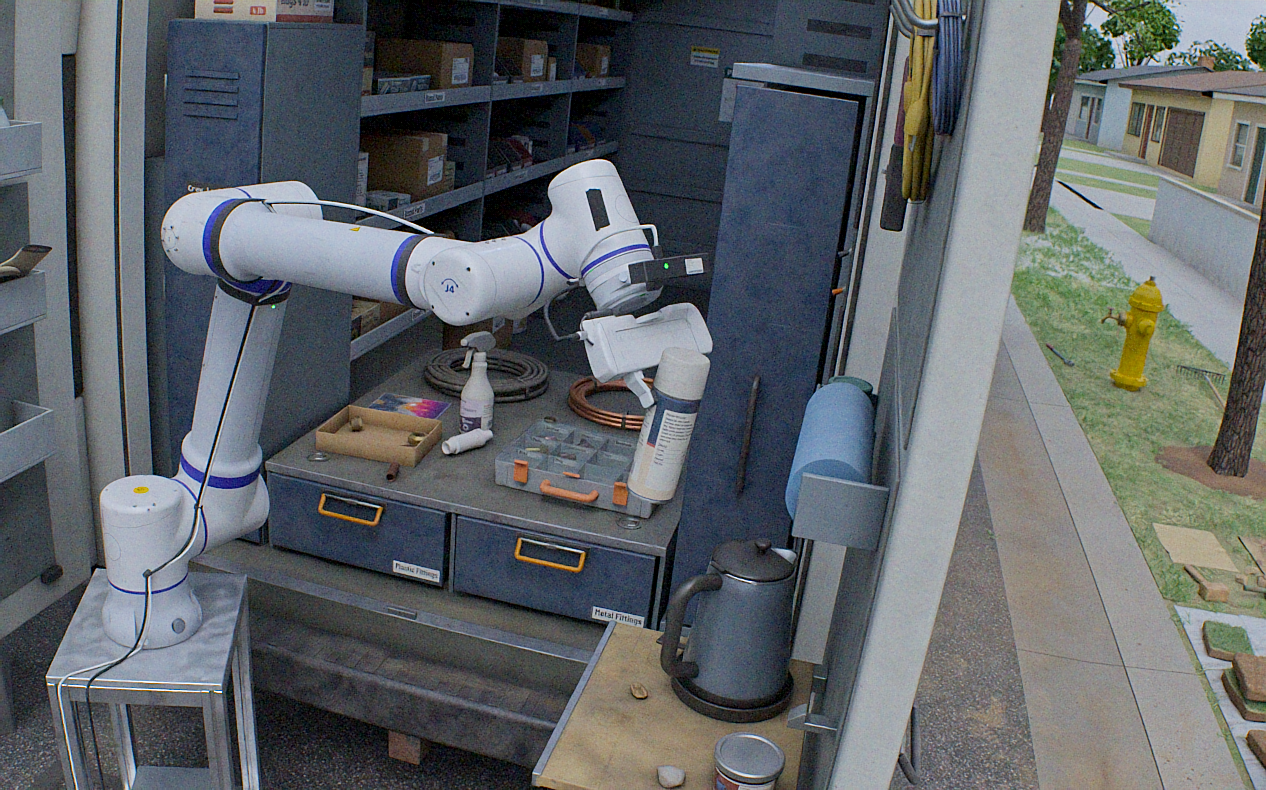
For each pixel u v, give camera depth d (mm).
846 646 1269
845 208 2240
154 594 1847
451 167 3649
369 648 2398
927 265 1058
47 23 1962
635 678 1542
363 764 2691
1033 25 804
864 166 1886
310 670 2333
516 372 3334
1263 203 5029
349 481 2484
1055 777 2903
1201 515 4936
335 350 2839
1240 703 3255
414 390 3117
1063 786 2864
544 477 2511
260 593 2466
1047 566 4258
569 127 5120
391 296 1413
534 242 1433
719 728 1445
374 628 2412
